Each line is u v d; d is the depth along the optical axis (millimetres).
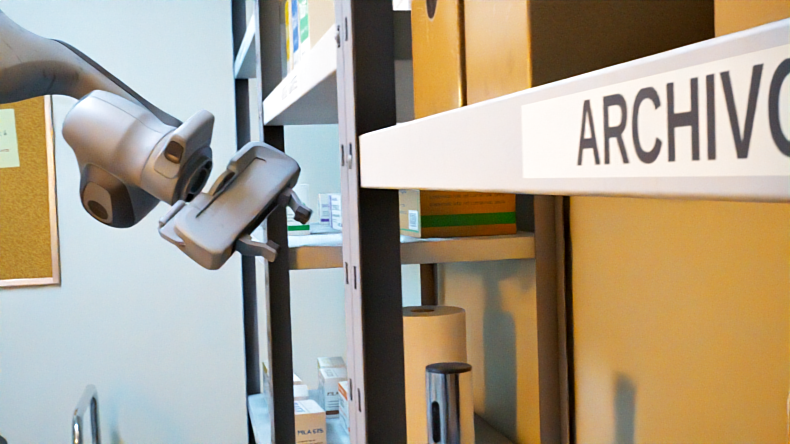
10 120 2708
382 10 653
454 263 2167
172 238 1216
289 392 1445
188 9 2794
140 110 1292
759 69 184
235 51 2193
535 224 1504
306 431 1677
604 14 402
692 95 209
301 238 1649
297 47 1219
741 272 1032
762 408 1004
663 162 223
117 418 2797
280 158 1334
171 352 2817
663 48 407
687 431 1161
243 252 1245
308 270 2880
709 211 1091
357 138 623
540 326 1511
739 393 1046
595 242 1403
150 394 2811
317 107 1085
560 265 1495
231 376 2850
